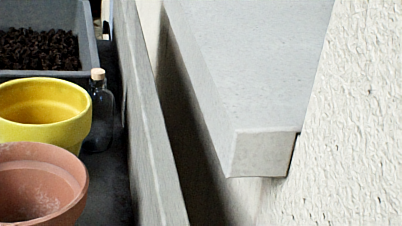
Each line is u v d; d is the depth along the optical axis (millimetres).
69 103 636
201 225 671
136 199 572
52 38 903
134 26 705
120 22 788
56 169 523
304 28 523
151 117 524
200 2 569
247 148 378
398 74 266
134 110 600
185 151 772
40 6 880
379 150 282
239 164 384
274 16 546
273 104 401
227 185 558
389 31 275
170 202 423
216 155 602
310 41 499
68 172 519
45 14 886
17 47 822
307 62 462
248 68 448
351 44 311
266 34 508
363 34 298
